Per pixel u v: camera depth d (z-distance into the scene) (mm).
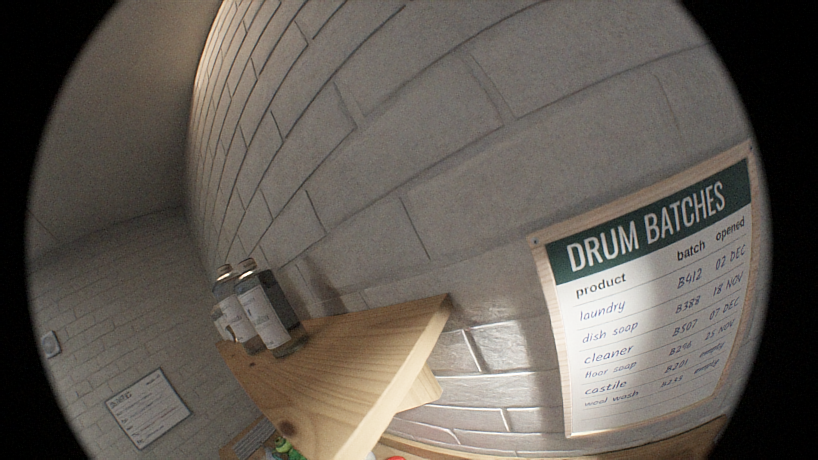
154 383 723
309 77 246
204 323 1221
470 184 199
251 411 1218
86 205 428
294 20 221
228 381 1191
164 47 292
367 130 234
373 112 225
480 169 189
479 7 120
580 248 153
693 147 64
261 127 341
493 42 133
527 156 162
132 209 835
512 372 247
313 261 377
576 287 163
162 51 299
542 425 242
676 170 85
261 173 386
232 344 607
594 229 141
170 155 804
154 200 977
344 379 164
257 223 462
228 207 559
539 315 205
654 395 119
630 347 139
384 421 117
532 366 225
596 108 113
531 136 154
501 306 224
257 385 210
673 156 82
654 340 120
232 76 354
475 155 190
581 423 191
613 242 133
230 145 445
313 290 414
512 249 198
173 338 980
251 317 269
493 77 149
